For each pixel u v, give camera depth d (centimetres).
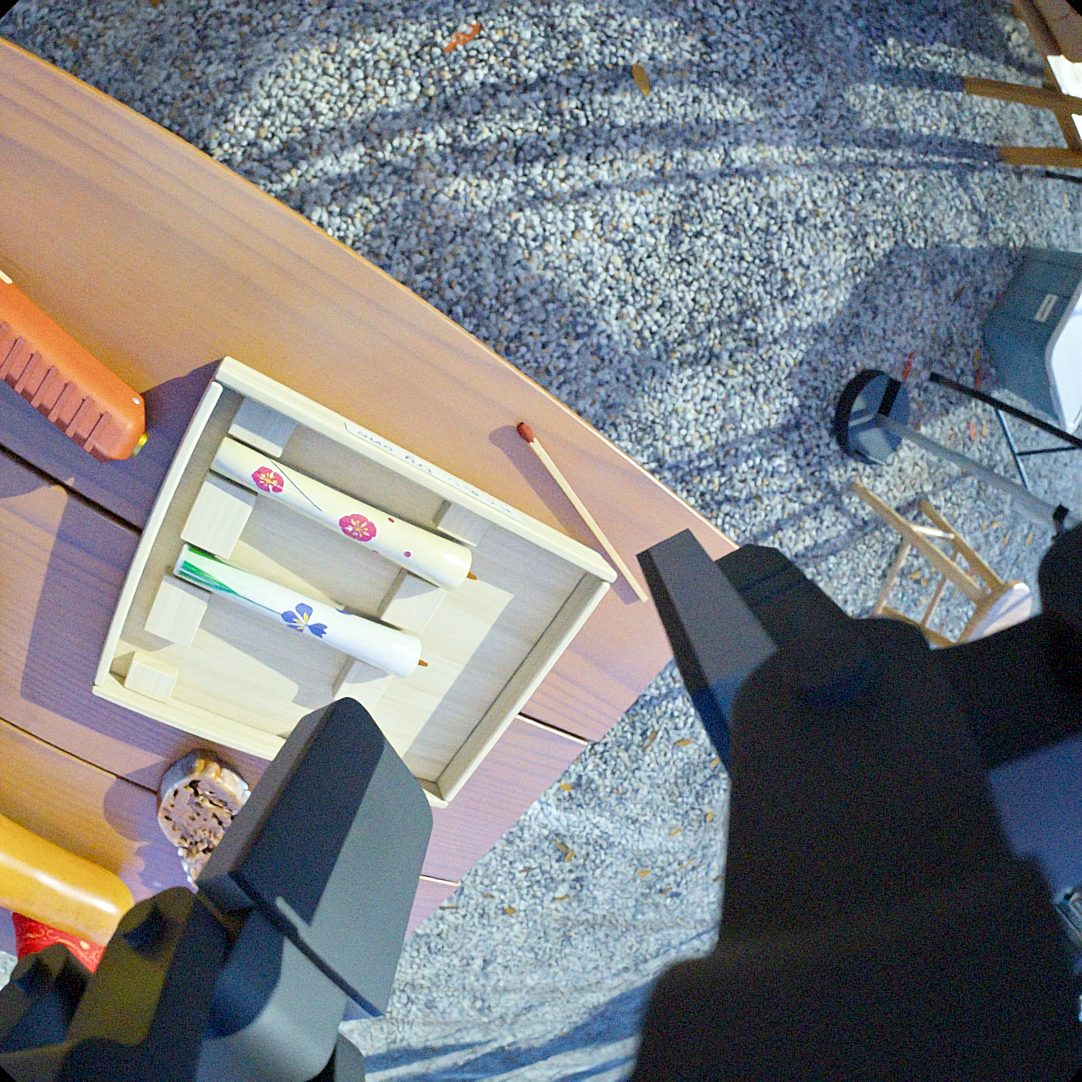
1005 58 106.1
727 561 7.0
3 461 18.0
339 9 69.2
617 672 32.2
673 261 107.2
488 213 92.9
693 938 227.8
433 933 166.7
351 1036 187.4
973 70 103.9
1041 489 184.5
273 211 18.4
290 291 19.8
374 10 72.1
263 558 22.9
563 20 80.7
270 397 19.3
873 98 102.0
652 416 117.6
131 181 16.0
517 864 163.0
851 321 124.1
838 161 106.0
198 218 17.5
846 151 105.3
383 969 5.7
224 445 19.7
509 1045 230.2
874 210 115.3
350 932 5.7
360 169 82.9
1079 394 128.2
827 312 121.1
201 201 17.3
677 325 111.1
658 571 6.6
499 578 26.8
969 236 125.0
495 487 25.6
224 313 19.3
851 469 143.6
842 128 102.6
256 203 18.0
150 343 18.7
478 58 80.0
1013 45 103.3
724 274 110.0
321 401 21.9
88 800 25.0
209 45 65.2
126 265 17.2
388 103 79.0
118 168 15.6
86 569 20.9
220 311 19.2
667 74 89.7
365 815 7.1
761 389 123.4
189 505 21.0
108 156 15.2
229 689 24.7
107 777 24.9
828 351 125.7
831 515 145.4
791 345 121.4
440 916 164.6
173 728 25.1
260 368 20.6
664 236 104.6
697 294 109.8
